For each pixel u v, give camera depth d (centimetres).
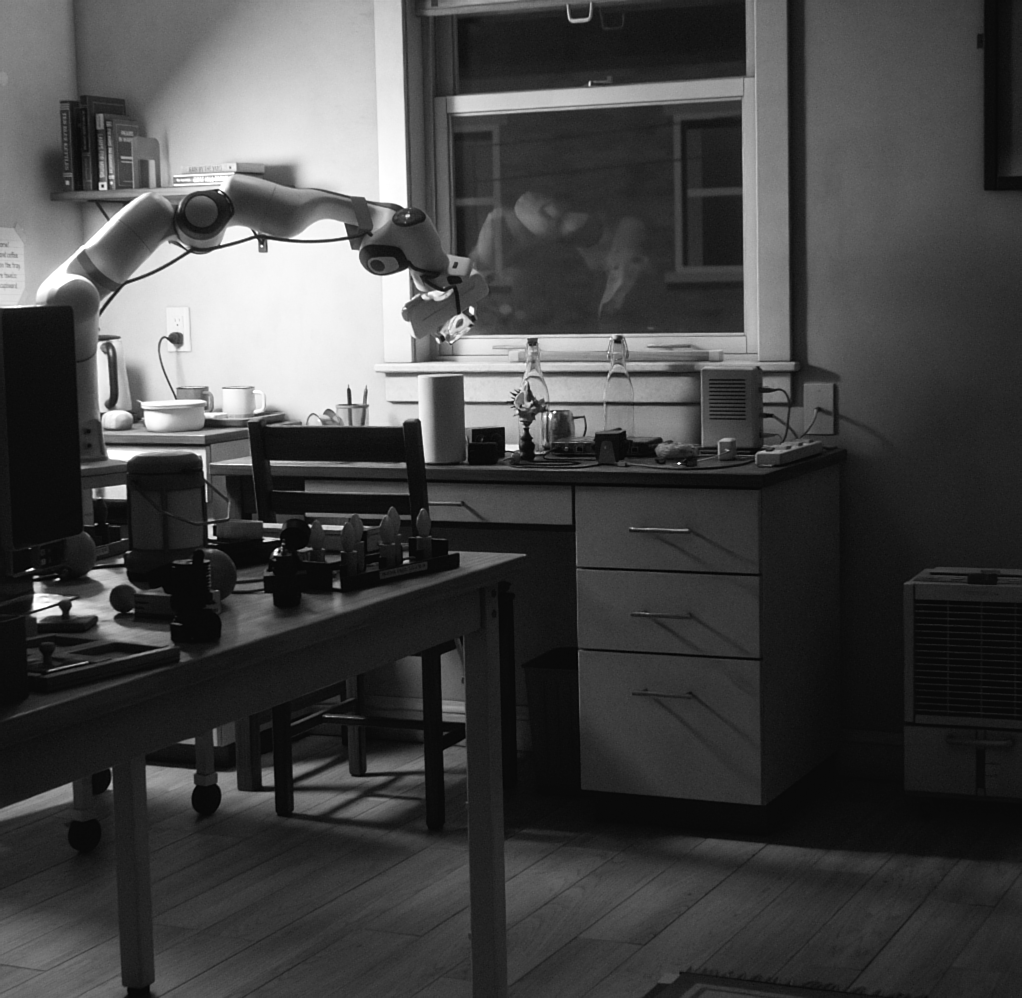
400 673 525.3
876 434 467.7
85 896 399.8
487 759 311.0
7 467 262.6
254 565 307.1
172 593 246.9
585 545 433.6
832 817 444.5
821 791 465.1
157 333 544.4
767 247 471.7
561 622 505.2
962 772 435.5
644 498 427.0
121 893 341.9
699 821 436.3
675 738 430.0
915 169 457.6
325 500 439.9
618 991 340.0
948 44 451.6
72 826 429.4
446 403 448.1
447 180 514.3
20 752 211.9
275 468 462.2
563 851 422.9
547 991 341.0
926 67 454.1
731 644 422.6
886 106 458.7
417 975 350.1
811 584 450.7
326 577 280.1
